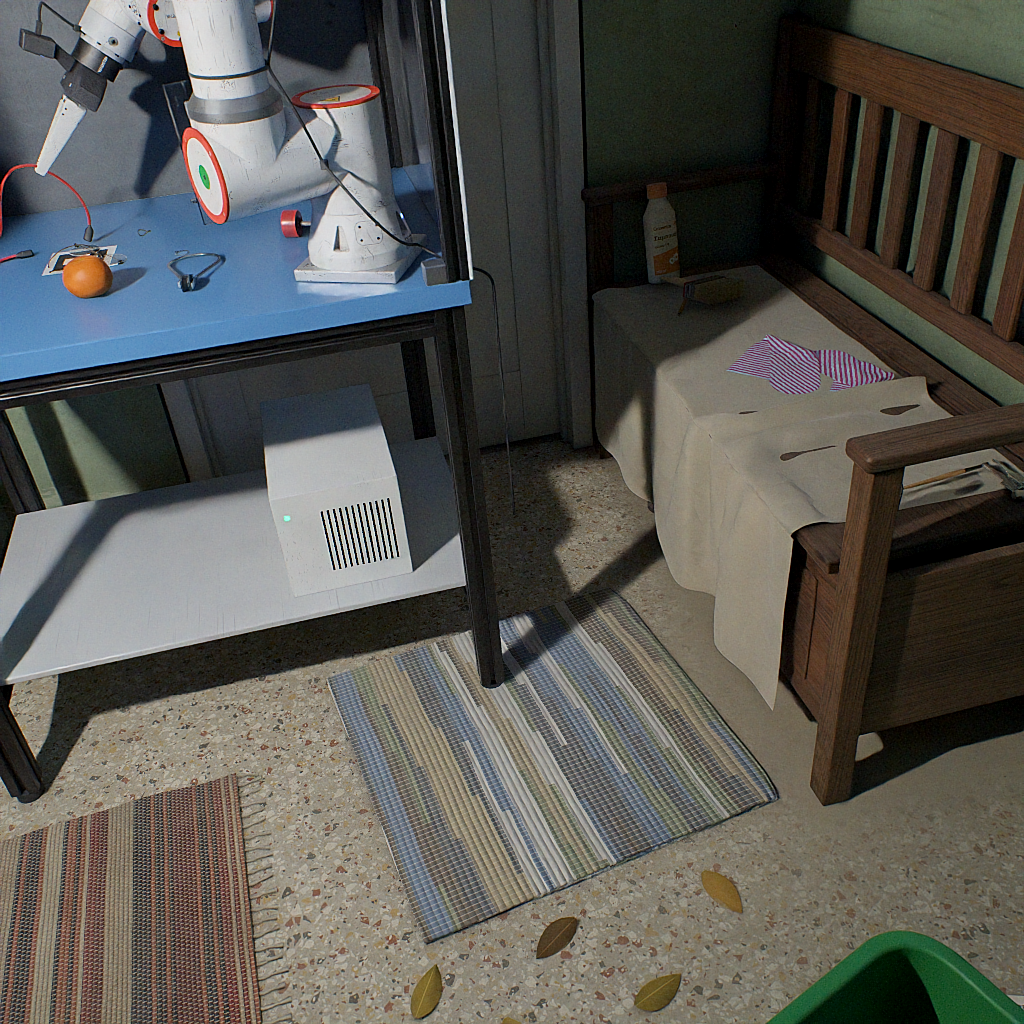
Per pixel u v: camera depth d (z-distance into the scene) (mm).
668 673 1832
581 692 1811
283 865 1571
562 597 2048
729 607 1680
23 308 1417
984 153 1561
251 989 1404
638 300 2117
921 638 1440
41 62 1658
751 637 1662
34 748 1815
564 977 1388
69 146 1733
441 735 1752
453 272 1376
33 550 1910
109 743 1811
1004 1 1522
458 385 1494
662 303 2096
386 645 1968
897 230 1818
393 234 1406
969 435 1236
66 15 1632
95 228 1686
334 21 1728
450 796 1642
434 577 1752
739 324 1987
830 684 1465
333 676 1893
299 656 1961
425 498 1957
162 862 1587
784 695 1783
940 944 860
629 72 2049
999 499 1453
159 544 1896
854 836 1538
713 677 1832
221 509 1978
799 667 1569
